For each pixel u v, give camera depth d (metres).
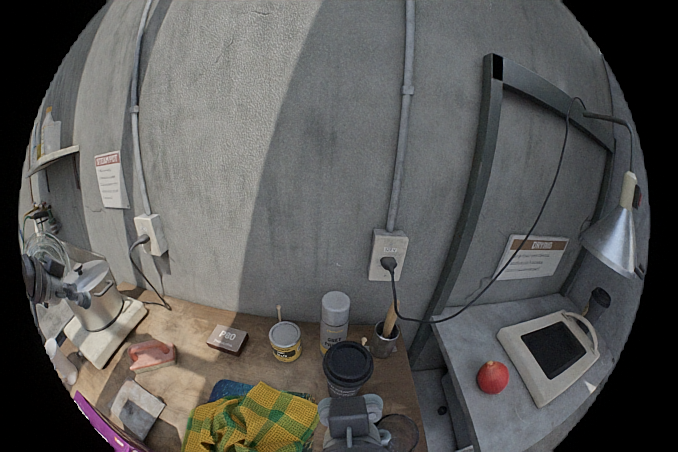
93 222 0.493
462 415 0.429
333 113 0.364
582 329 0.322
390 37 0.298
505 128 0.347
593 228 0.241
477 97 0.330
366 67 0.326
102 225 0.495
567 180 0.373
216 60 0.319
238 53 0.315
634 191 0.120
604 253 0.188
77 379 0.164
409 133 0.372
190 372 0.368
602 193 0.352
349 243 0.472
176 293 0.583
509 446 0.153
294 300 0.552
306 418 0.317
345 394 0.324
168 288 0.577
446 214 0.435
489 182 0.399
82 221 0.497
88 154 0.389
